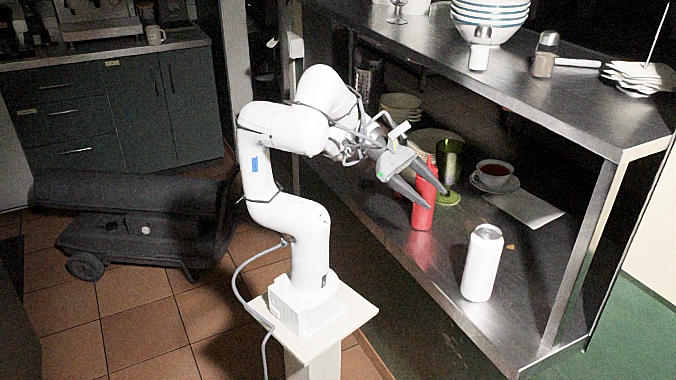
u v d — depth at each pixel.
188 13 3.349
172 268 2.539
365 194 1.419
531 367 0.937
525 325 1.015
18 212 2.933
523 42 1.154
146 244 2.333
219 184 2.317
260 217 0.985
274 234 2.786
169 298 2.362
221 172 3.349
